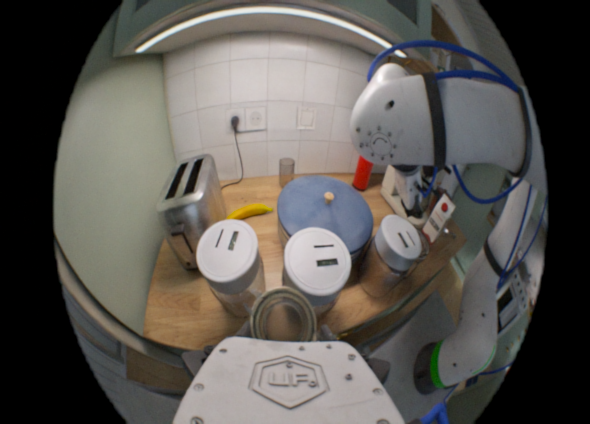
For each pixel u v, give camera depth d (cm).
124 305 16.3
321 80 53.2
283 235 42.8
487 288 14.0
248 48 39.8
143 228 31.5
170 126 46.1
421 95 10.7
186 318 27.3
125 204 23.1
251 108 53.0
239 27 30.6
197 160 41.1
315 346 8.7
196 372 5.7
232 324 29.7
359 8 17.4
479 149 7.5
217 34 31.8
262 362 6.6
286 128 62.2
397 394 19.9
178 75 35.6
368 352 81.4
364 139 17.7
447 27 19.7
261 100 53.0
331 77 53.0
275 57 44.4
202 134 53.1
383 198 70.4
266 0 17.1
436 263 44.7
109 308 10.3
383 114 14.6
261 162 68.3
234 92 48.1
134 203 27.4
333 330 31.4
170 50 27.2
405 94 12.1
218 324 28.8
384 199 70.0
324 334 13.4
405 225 32.6
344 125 66.9
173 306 28.1
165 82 34.9
